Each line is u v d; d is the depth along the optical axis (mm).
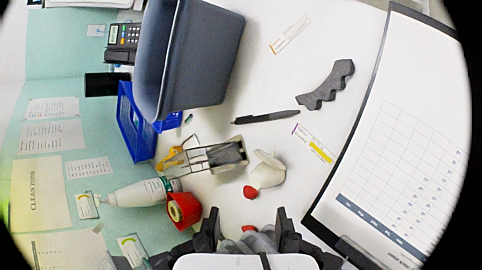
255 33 342
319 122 272
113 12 1100
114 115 920
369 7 201
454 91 117
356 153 213
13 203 345
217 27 322
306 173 290
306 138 287
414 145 159
